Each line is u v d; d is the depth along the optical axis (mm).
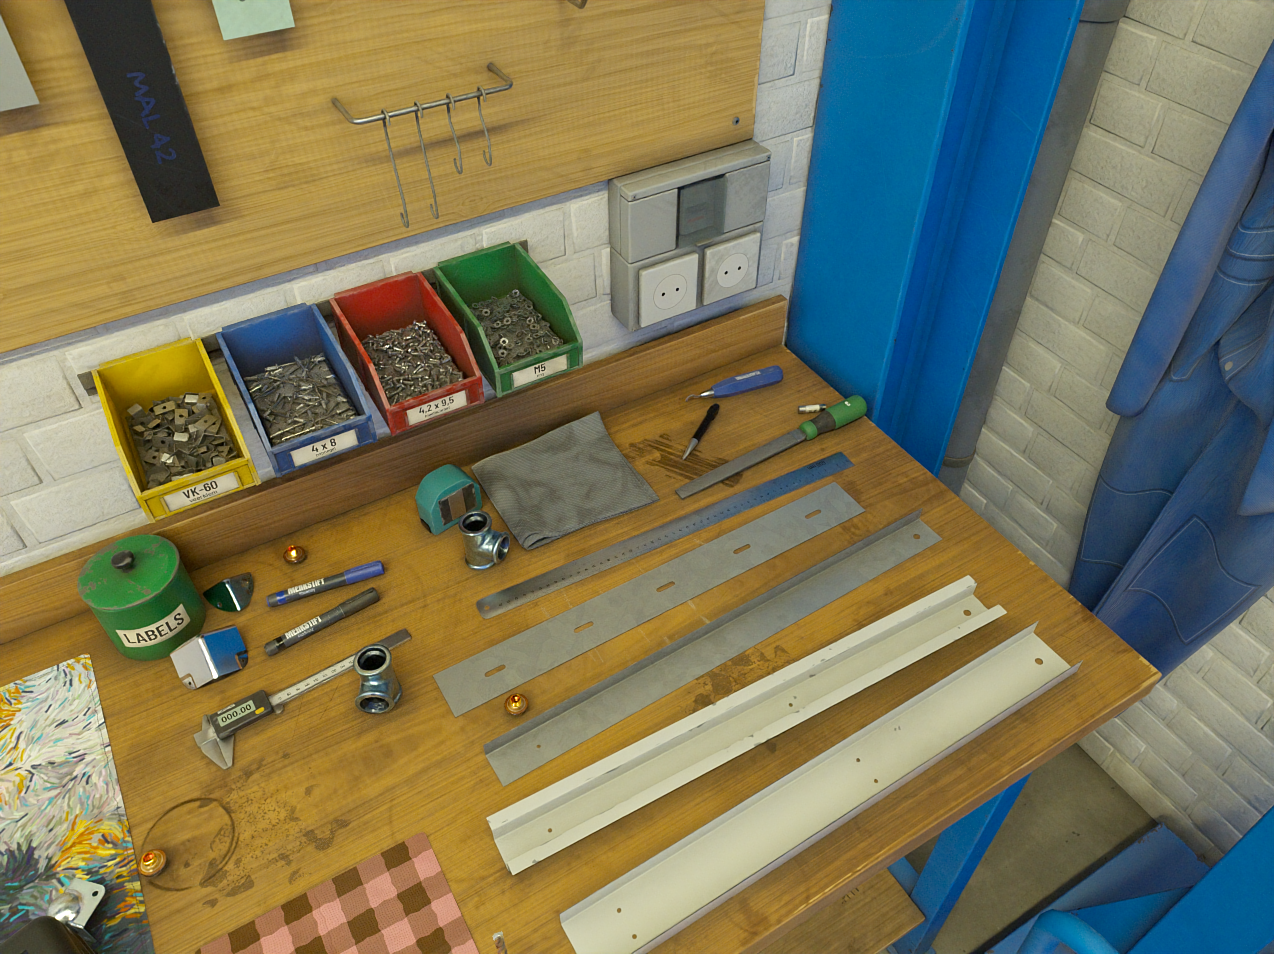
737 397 1368
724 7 1062
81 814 928
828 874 886
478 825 920
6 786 949
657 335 1351
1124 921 1400
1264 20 1180
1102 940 815
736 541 1174
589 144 1080
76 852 901
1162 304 1234
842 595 1115
